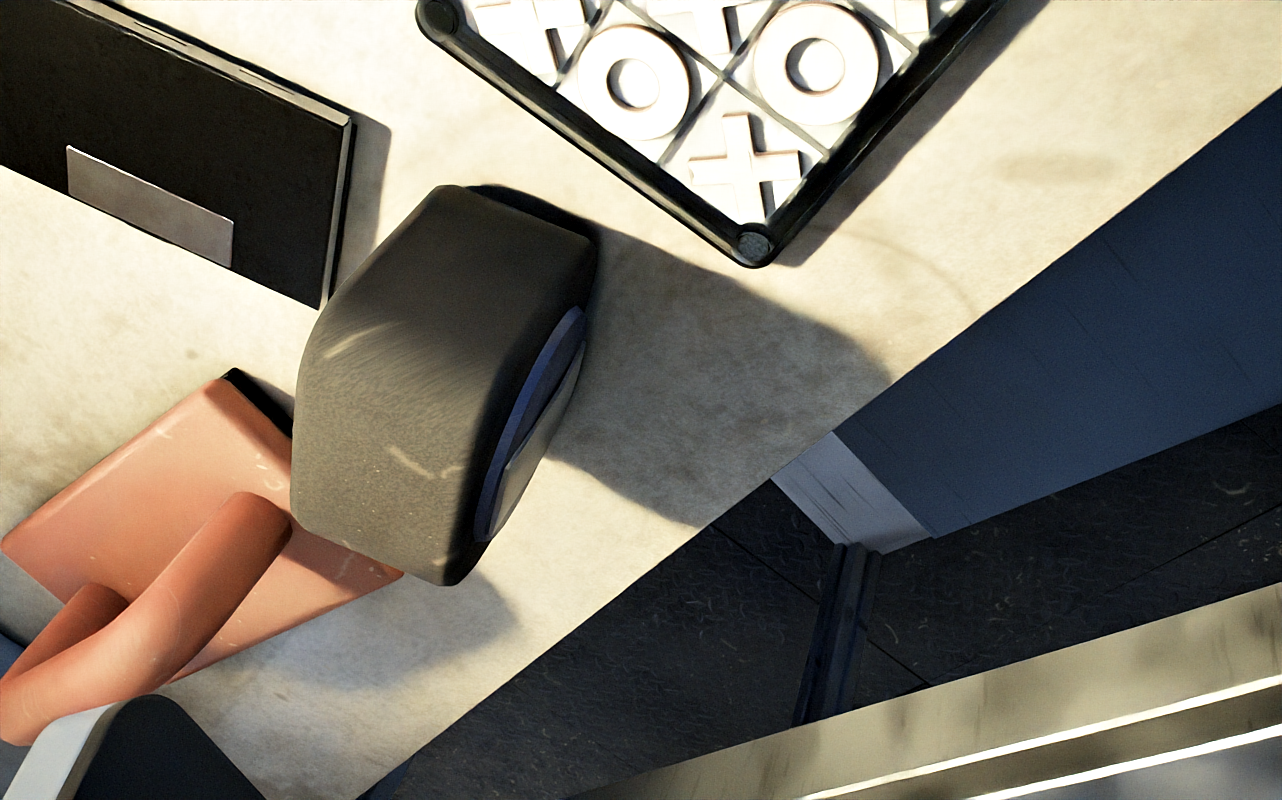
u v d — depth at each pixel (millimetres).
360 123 260
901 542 1284
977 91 211
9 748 547
